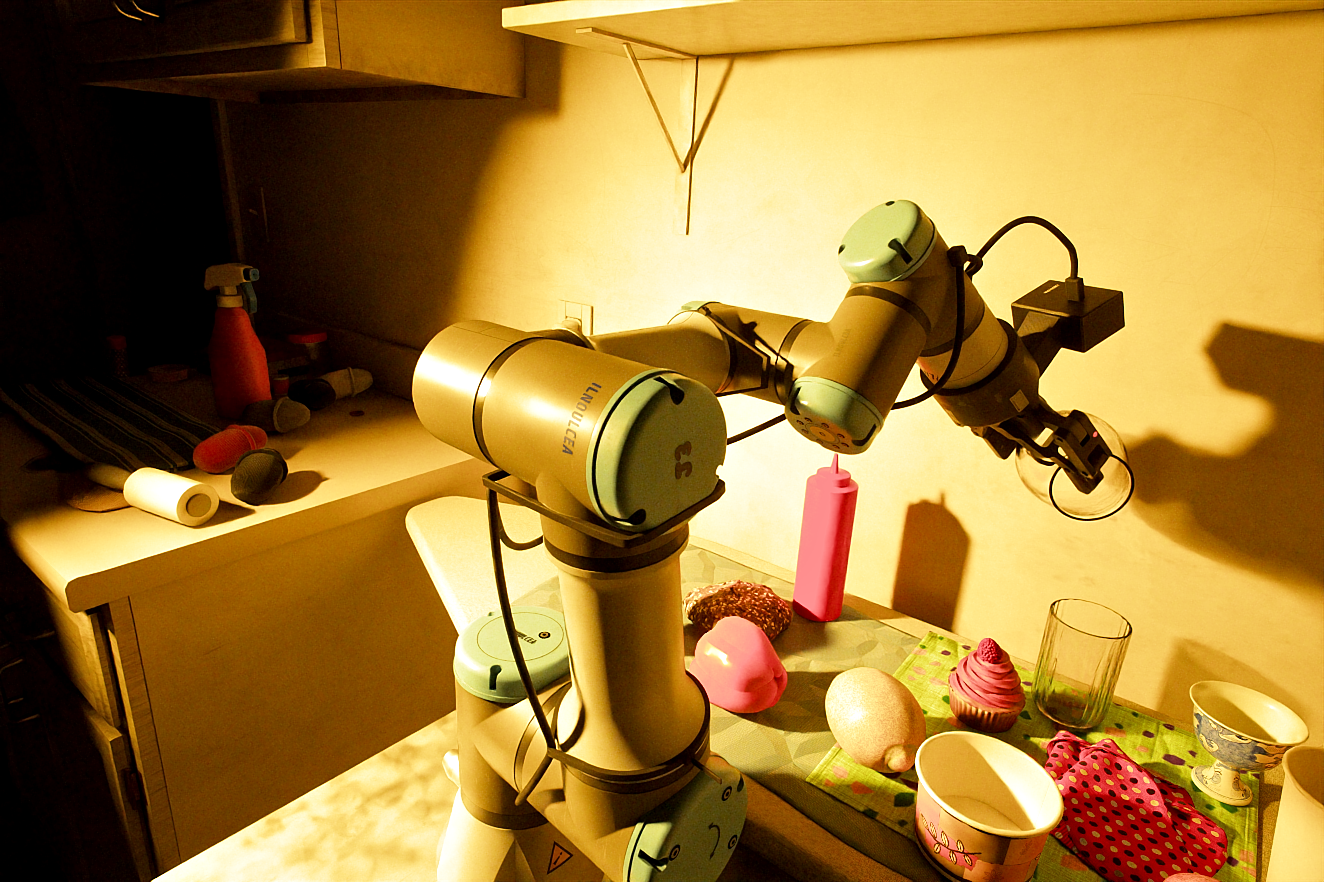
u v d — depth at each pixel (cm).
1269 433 66.1
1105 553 76.2
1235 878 55.0
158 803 92.7
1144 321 69.7
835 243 86.3
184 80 139.6
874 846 55.9
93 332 248.4
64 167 229.5
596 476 31.8
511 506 109.4
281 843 60.0
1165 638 74.7
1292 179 61.5
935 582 88.2
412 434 126.4
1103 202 69.6
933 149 77.6
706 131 93.3
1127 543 74.8
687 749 41.0
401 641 116.2
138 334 250.5
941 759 58.9
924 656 78.8
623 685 38.9
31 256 231.8
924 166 78.5
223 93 149.2
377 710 115.7
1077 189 70.6
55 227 234.6
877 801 59.8
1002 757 58.0
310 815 62.6
